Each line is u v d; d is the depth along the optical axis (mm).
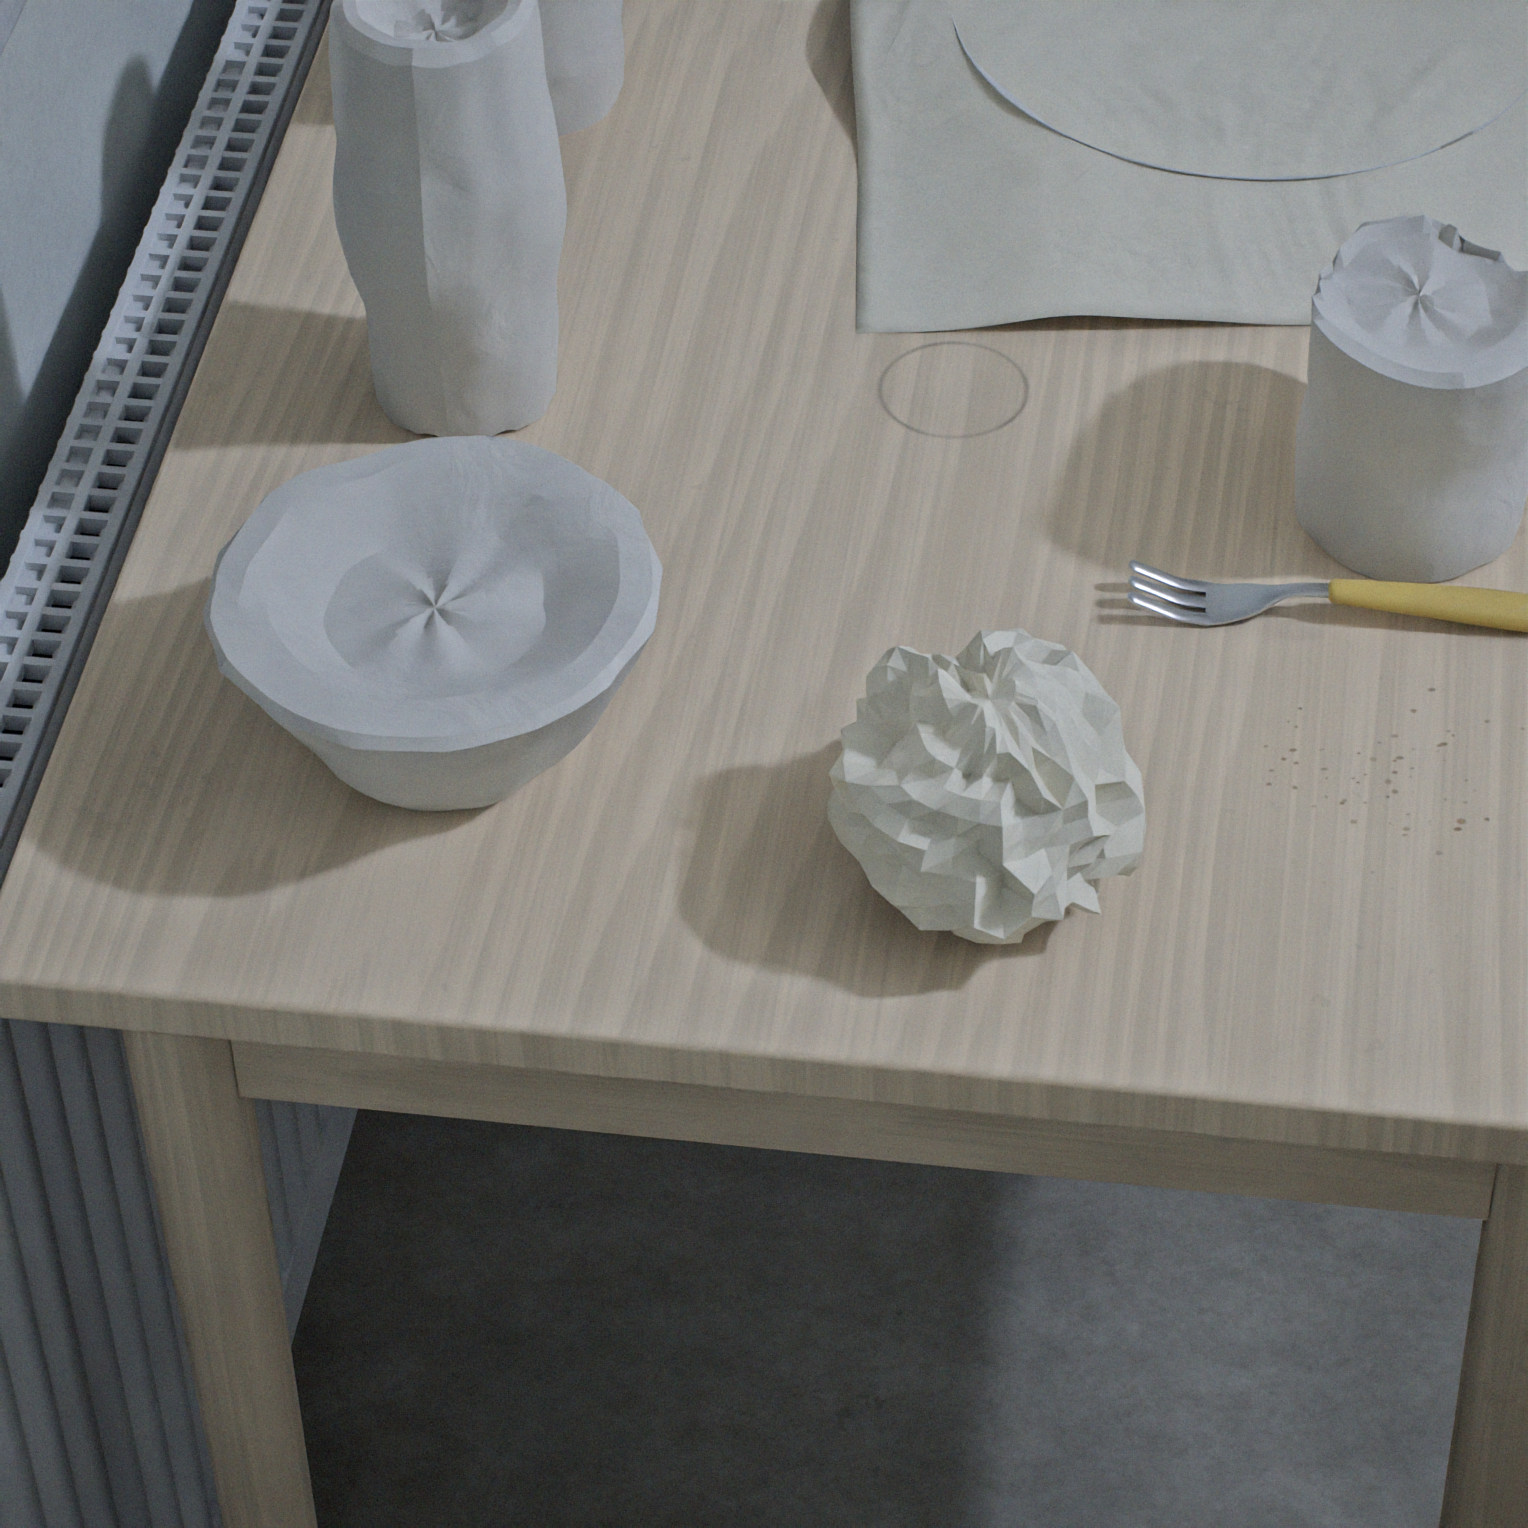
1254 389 1651
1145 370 1661
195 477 1627
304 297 1704
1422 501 1544
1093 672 1540
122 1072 1724
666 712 1529
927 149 1754
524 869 1475
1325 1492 2168
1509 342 1512
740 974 1437
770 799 1497
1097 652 1547
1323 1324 2244
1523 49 1770
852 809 1435
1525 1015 1417
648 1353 2239
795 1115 1496
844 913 1457
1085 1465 2182
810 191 1748
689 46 1822
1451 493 1543
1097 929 1449
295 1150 2056
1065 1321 2249
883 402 1650
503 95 1529
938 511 1604
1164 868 1469
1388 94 1750
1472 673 1535
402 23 1547
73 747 1523
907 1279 2271
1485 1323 1516
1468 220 1704
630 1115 1510
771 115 1786
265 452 1637
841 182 1751
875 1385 2221
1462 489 1543
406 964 1444
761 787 1501
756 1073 1420
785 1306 2260
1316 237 1698
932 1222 2298
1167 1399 2211
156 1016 1445
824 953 1444
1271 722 1519
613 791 1501
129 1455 1790
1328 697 1528
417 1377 2231
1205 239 1695
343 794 1503
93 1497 1743
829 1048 1413
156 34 1905
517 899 1465
